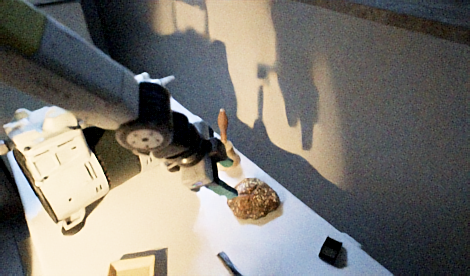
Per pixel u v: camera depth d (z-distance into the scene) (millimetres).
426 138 639
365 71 690
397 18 534
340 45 715
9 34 281
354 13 592
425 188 683
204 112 1398
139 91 427
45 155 601
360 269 624
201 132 551
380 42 639
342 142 821
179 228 710
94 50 364
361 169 805
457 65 546
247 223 717
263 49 927
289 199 771
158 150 465
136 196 790
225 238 687
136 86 410
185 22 1229
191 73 1354
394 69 637
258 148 1156
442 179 645
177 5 1229
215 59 1158
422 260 762
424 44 575
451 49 544
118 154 707
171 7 1273
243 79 1065
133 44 1790
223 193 608
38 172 605
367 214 848
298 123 929
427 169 662
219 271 627
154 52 1591
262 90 1005
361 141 771
